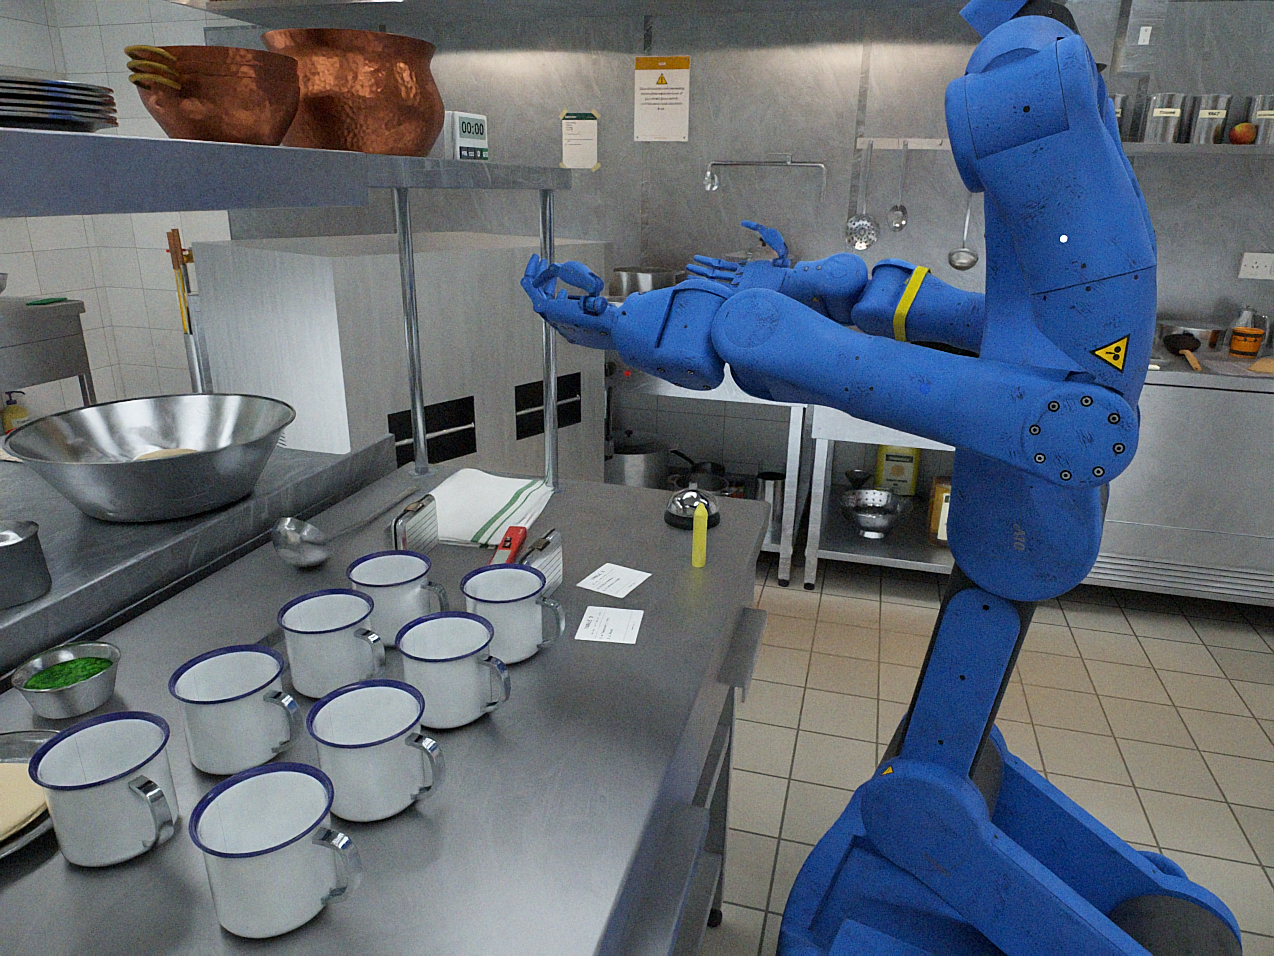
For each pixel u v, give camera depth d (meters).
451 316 1.972
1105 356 0.642
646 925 0.676
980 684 0.994
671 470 3.608
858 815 1.383
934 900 1.259
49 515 1.217
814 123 3.106
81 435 1.322
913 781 1.038
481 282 2.019
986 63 0.650
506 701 0.759
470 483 1.350
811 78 3.060
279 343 1.922
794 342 0.770
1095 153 0.614
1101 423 0.651
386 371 1.865
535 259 0.948
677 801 0.822
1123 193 0.623
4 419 3.476
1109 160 0.616
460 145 1.125
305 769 0.587
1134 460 2.513
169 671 0.838
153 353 4.260
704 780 1.278
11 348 3.078
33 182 0.440
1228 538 2.511
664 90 3.205
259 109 0.731
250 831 0.591
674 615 0.972
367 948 0.538
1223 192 2.831
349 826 0.641
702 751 0.950
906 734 1.066
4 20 3.576
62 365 3.286
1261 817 1.862
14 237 3.731
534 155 3.421
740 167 3.224
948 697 1.020
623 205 3.389
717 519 1.233
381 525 1.208
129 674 0.831
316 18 3.300
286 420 1.344
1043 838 1.146
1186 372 2.405
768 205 3.241
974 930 1.208
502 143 3.440
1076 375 0.714
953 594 0.993
